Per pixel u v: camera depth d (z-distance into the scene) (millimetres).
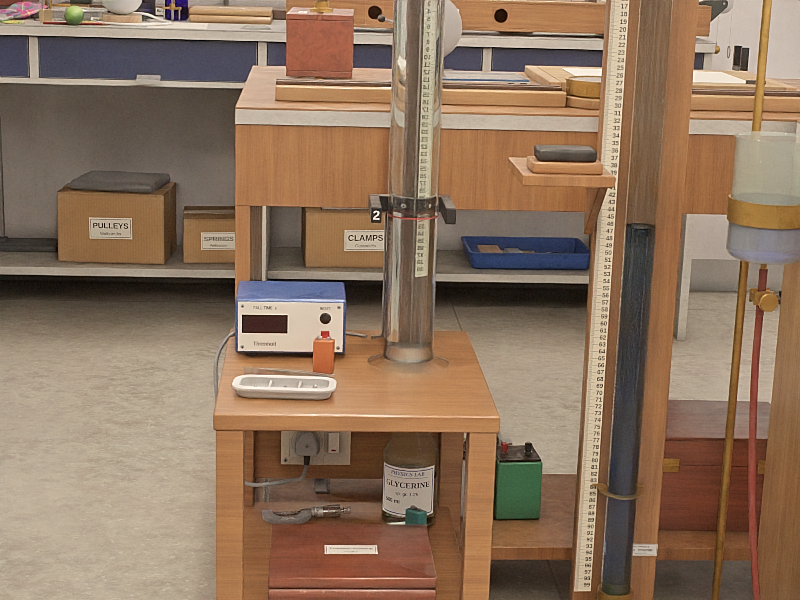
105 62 3723
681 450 2394
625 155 2005
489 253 4245
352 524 2072
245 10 3948
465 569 1876
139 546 2598
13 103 4357
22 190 4420
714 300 4493
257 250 2536
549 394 3526
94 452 3051
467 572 1878
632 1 1955
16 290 4360
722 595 2474
